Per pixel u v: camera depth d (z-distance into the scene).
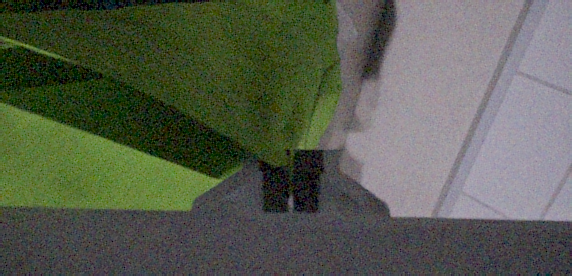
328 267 0.091
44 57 0.150
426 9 0.349
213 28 0.150
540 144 0.333
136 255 0.093
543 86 0.322
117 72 0.123
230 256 0.093
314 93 0.174
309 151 0.150
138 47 0.129
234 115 0.143
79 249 0.095
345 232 0.100
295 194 0.146
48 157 0.170
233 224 0.102
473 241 0.098
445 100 0.357
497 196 0.364
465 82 0.343
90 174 0.182
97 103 0.142
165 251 0.094
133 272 0.089
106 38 0.126
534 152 0.337
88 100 0.142
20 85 0.154
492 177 0.363
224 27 0.154
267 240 0.098
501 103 0.349
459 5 0.332
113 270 0.090
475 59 0.334
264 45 0.164
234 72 0.152
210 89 0.140
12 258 0.092
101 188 0.186
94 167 0.182
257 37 0.164
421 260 0.093
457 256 0.094
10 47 0.146
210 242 0.097
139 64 0.127
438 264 0.092
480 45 0.329
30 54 0.149
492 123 0.357
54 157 0.171
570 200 0.329
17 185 0.166
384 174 0.412
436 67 0.355
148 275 0.089
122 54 0.126
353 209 0.120
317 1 0.240
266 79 0.157
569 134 0.319
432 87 0.361
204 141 0.154
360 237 0.099
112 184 0.188
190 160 0.150
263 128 0.148
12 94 0.137
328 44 0.274
